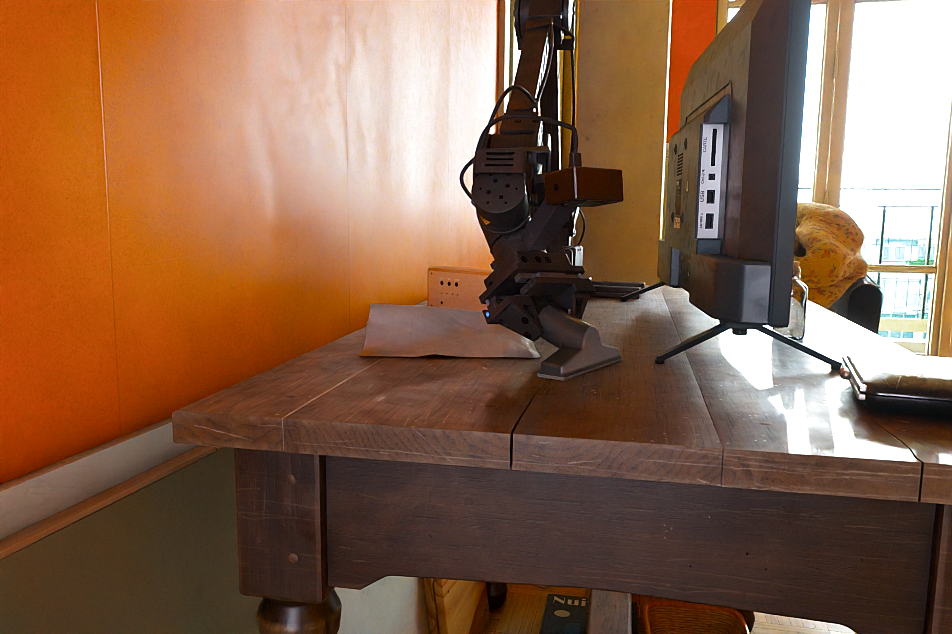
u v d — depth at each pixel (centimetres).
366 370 77.4
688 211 99.6
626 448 54.5
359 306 129.5
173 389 83.4
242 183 94.3
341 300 122.7
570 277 83.5
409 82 146.8
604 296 144.4
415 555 63.8
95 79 70.5
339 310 122.2
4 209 61.9
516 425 59.1
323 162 114.5
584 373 77.0
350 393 67.7
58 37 66.2
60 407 68.4
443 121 167.6
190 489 78.8
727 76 90.5
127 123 74.8
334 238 119.2
